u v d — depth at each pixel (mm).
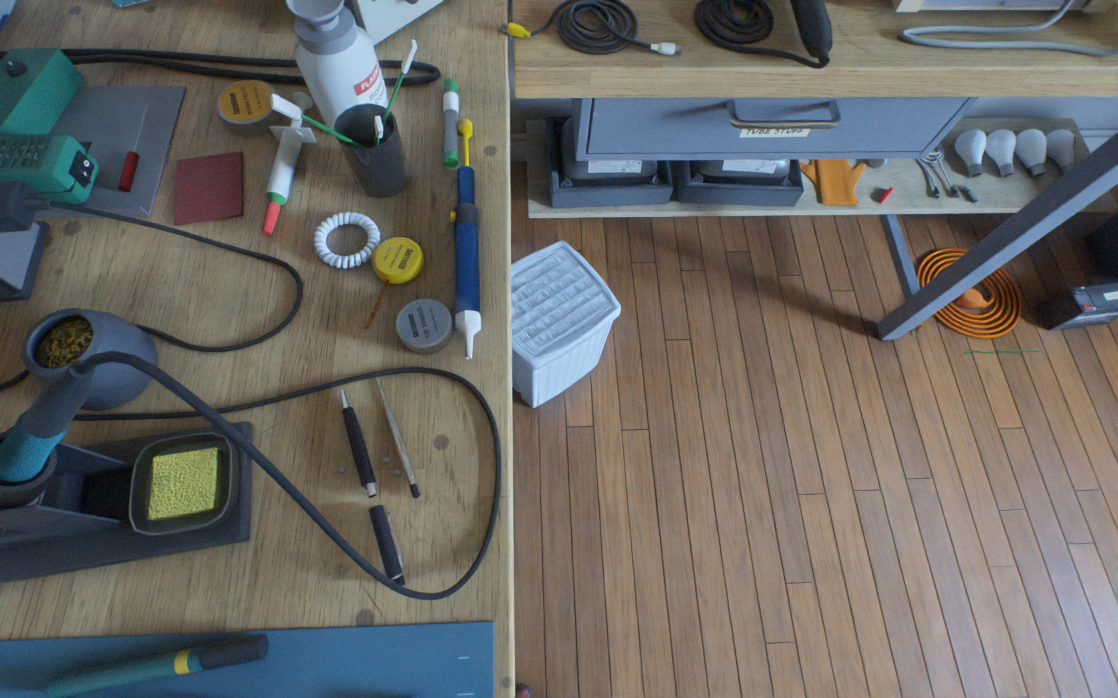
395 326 451
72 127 515
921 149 739
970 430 1256
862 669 1067
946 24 607
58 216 478
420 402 427
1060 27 610
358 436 405
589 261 1394
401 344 445
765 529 1160
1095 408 1285
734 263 1405
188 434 399
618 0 600
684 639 1078
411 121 533
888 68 580
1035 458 1236
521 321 1013
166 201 490
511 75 1274
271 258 466
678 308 1351
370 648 361
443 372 433
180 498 371
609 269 1387
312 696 350
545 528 1148
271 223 472
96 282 458
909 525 1172
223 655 344
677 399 1263
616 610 1093
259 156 511
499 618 372
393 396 428
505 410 427
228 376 430
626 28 581
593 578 1114
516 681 1042
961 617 1107
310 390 424
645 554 1135
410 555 385
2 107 477
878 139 719
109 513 377
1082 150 1369
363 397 427
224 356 436
